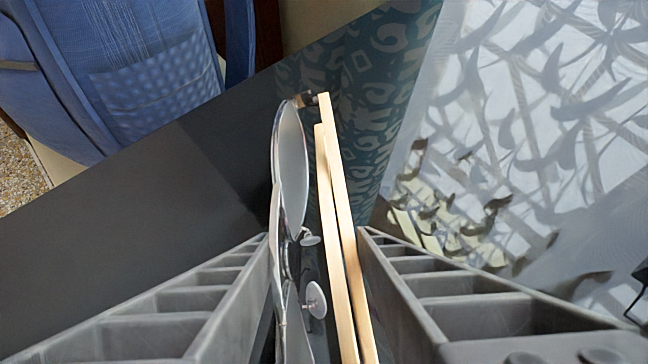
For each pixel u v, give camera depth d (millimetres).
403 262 84
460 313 58
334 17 717
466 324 58
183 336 58
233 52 382
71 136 327
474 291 71
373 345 114
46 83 275
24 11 224
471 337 58
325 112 149
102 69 258
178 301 70
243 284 74
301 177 170
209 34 303
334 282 112
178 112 308
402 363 64
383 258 85
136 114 285
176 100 298
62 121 309
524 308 58
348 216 127
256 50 853
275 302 101
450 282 71
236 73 390
